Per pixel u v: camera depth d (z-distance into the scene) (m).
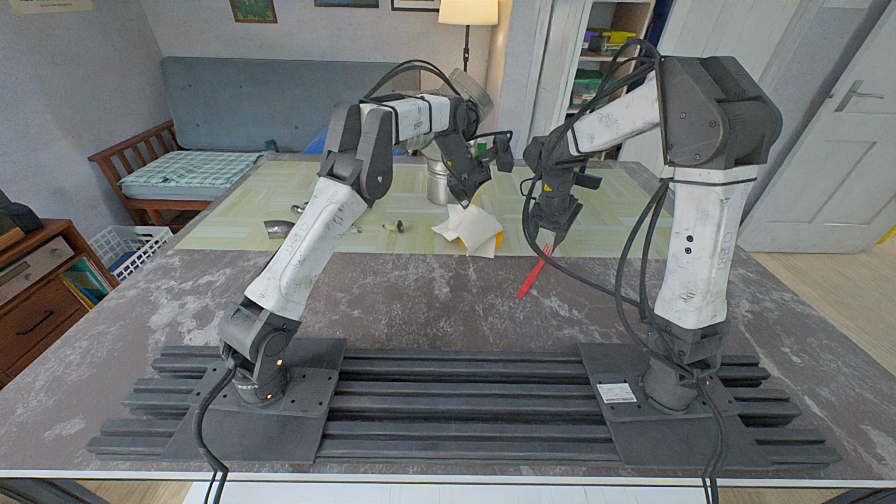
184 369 0.548
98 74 1.941
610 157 2.744
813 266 2.226
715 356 0.457
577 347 0.586
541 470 0.469
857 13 1.632
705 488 0.406
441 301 0.724
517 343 0.641
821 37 1.692
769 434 0.476
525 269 0.817
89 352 0.602
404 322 0.675
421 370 0.548
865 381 0.594
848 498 0.627
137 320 0.663
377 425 0.473
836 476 0.472
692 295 0.411
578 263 0.841
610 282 0.787
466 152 0.720
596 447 0.457
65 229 1.428
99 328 0.645
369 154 0.461
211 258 0.821
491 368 0.550
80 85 1.845
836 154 1.923
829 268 2.213
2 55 1.515
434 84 2.493
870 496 0.602
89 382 0.557
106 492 1.138
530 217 0.731
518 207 1.055
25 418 0.508
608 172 1.288
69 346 0.611
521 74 1.798
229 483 0.968
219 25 2.277
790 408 0.508
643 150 2.084
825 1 1.601
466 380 0.565
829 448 0.463
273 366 0.442
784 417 0.521
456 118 0.634
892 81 1.694
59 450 0.475
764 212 2.139
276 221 0.867
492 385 0.526
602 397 0.498
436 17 2.246
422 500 0.947
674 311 0.431
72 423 0.504
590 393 0.520
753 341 0.659
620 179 1.239
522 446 0.456
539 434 0.469
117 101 2.058
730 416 0.490
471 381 0.567
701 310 0.409
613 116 0.478
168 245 0.859
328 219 0.462
